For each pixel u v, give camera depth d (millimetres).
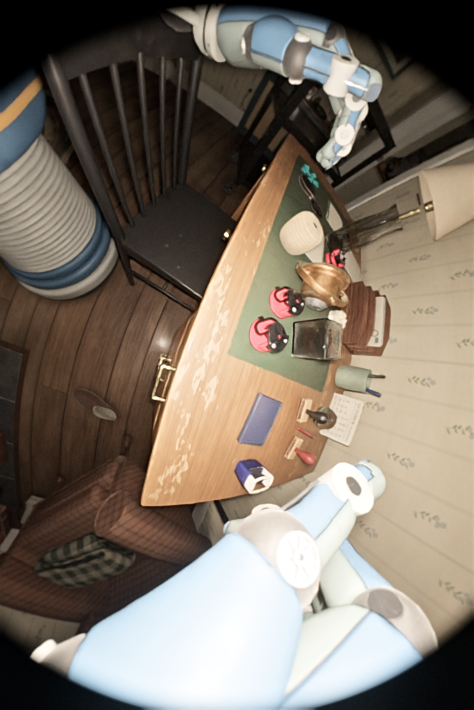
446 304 250
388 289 432
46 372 541
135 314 756
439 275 267
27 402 487
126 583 345
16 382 450
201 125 668
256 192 226
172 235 411
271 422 283
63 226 292
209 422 228
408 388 320
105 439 718
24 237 215
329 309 370
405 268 374
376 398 400
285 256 271
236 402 248
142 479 557
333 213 376
